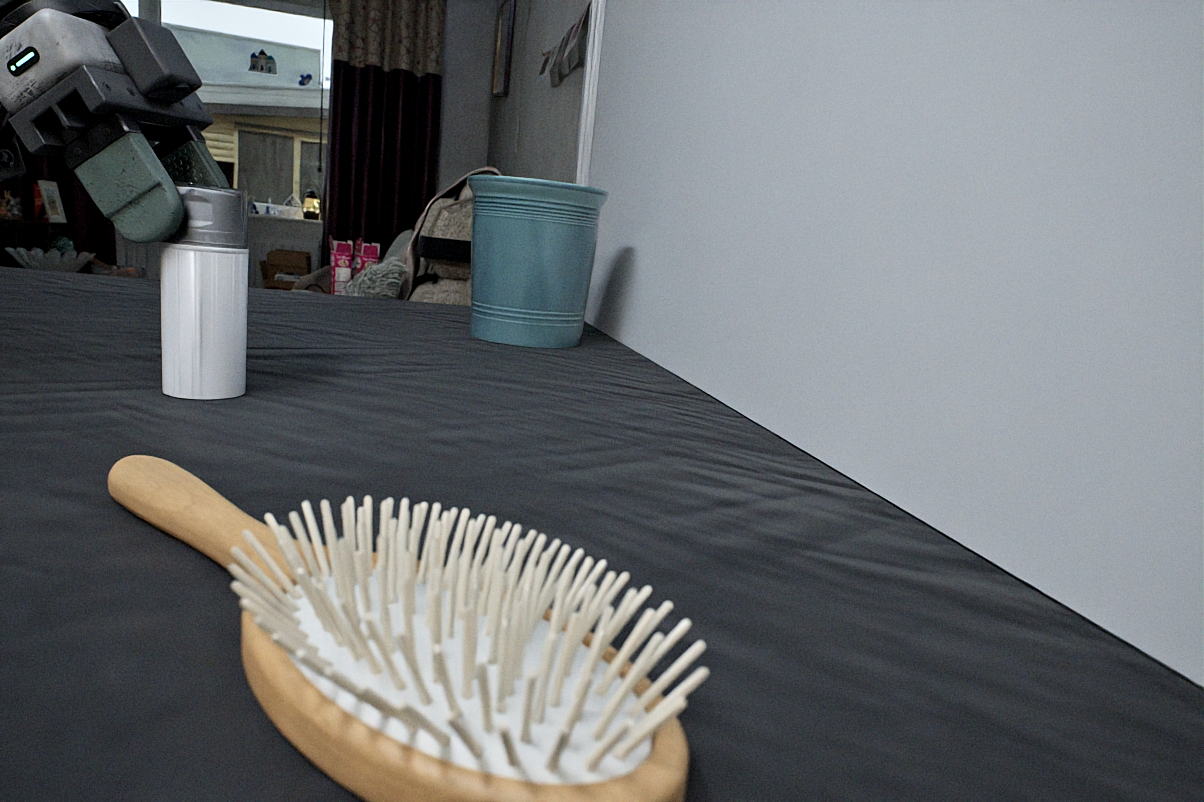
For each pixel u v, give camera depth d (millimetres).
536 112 2808
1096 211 279
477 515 312
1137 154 264
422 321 927
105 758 157
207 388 448
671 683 206
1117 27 275
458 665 172
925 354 369
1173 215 250
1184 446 243
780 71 540
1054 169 299
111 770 153
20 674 180
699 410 572
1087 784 182
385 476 348
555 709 162
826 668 222
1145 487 255
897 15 407
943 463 352
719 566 287
